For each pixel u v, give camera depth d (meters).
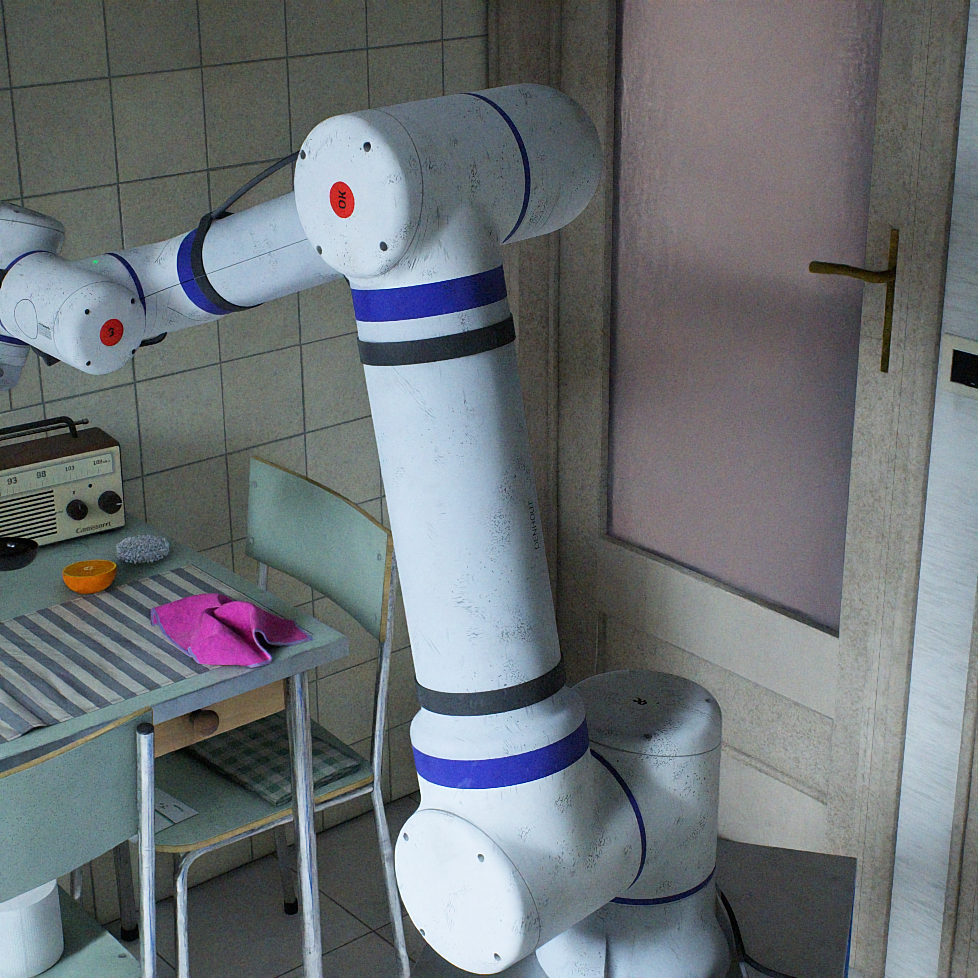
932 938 2.703
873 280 2.509
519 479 1.508
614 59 2.904
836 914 1.872
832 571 2.805
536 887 1.532
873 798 2.711
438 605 1.514
